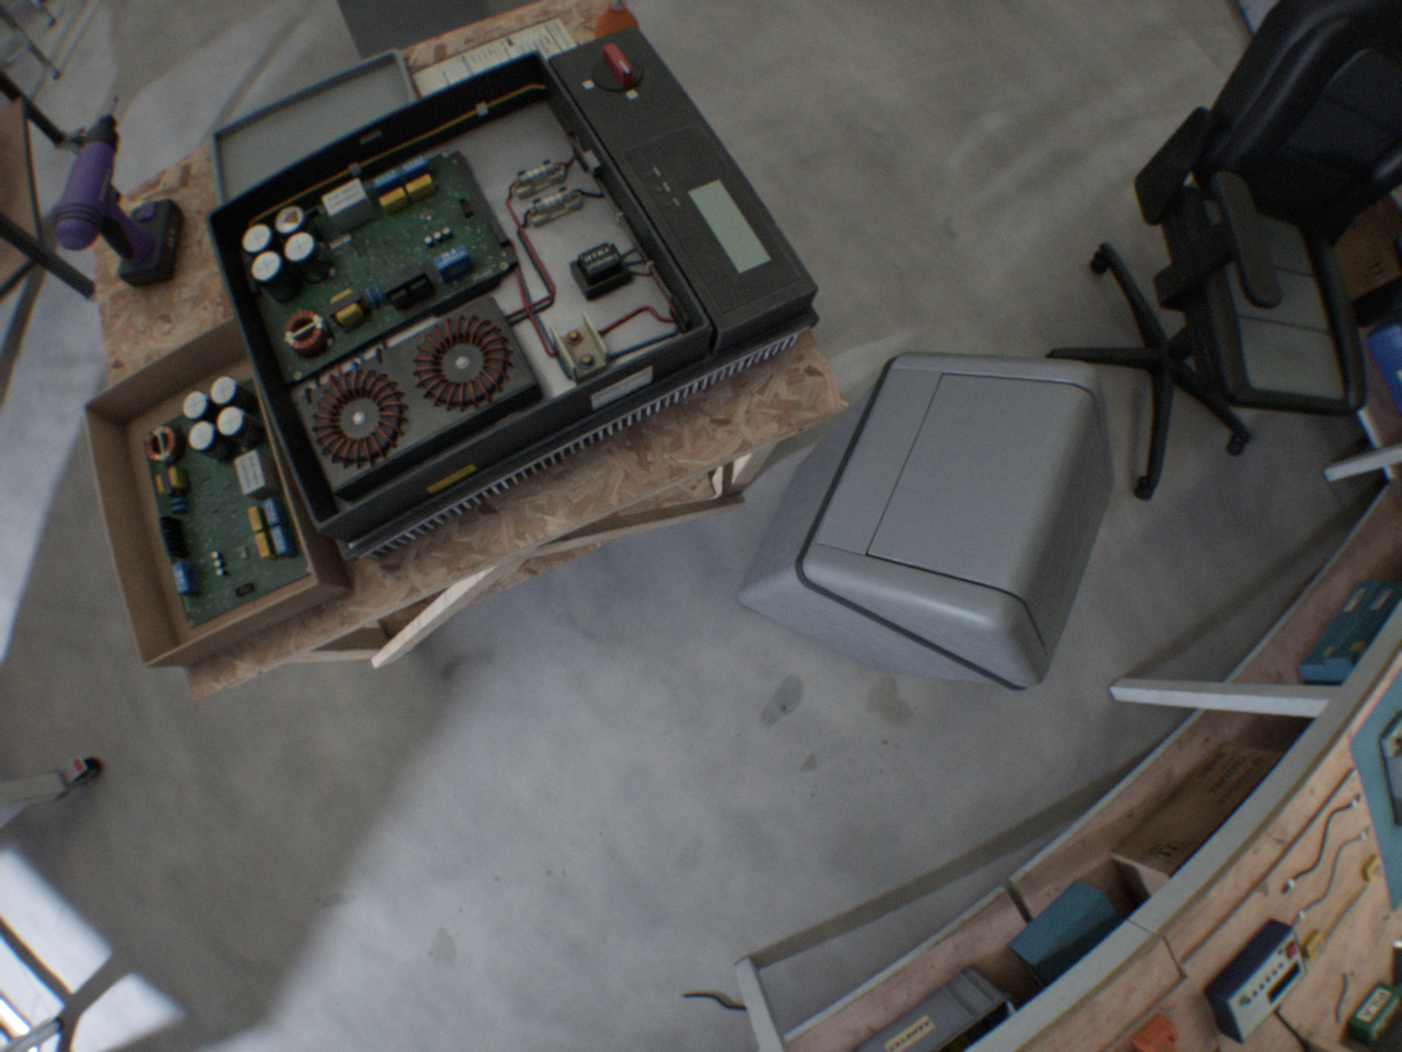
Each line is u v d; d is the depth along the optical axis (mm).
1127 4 1918
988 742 1569
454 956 1420
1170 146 1140
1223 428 1723
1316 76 773
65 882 1335
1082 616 1622
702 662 1538
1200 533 1678
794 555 1030
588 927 1454
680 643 1539
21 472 1441
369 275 665
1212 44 1945
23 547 1422
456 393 625
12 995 1257
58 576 1426
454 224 678
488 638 1507
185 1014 1330
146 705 1418
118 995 1312
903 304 1672
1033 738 1579
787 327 705
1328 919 779
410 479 588
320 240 661
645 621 1539
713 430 772
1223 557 1678
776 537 1342
